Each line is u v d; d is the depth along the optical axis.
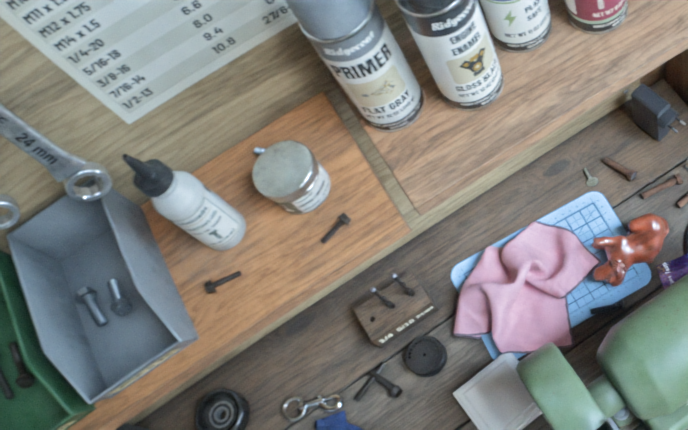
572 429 0.761
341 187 0.723
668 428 0.952
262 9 0.641
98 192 0.629
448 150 0.718
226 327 0.672
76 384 0.604
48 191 0.633
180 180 0.615
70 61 0.555
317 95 0.764
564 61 0.753
